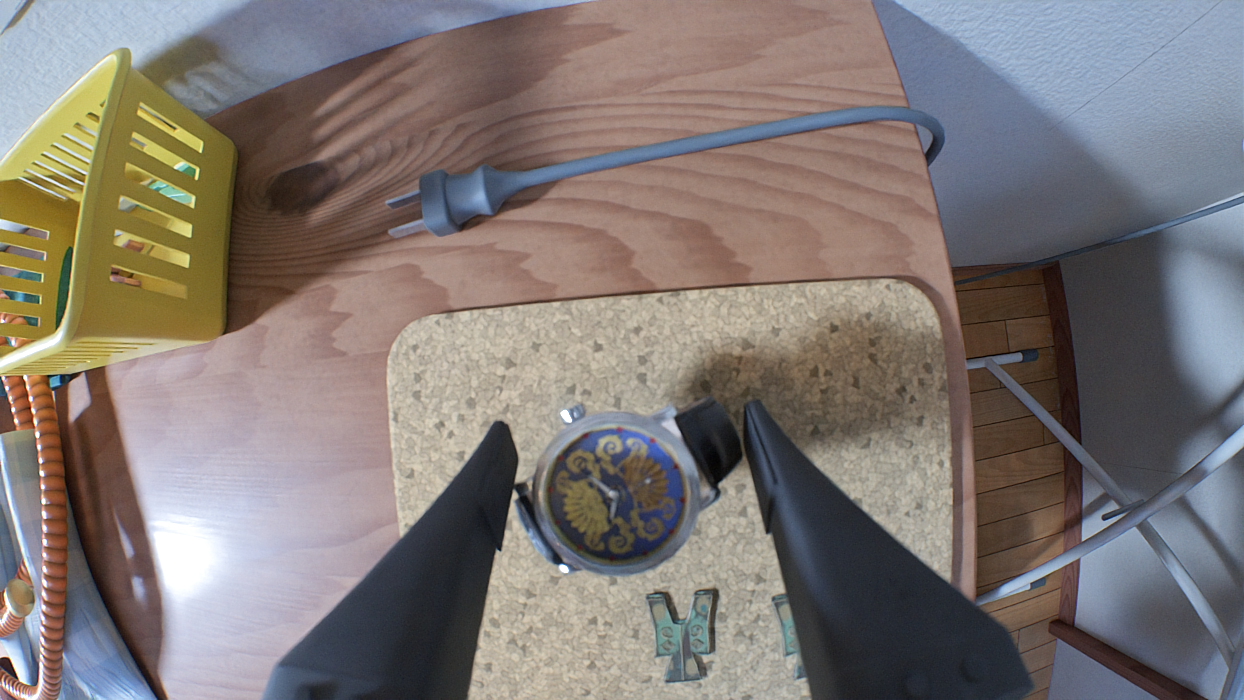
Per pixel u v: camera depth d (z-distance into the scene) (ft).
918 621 0.232
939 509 0.541
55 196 0.561
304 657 0.239
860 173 0.588
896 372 0.556
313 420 0.614
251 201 0.646
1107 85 0.766
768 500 0.367
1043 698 2.814
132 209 0.662
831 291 0.568
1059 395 3.000
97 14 0.345
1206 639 1.375
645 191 0.604
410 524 0.582
